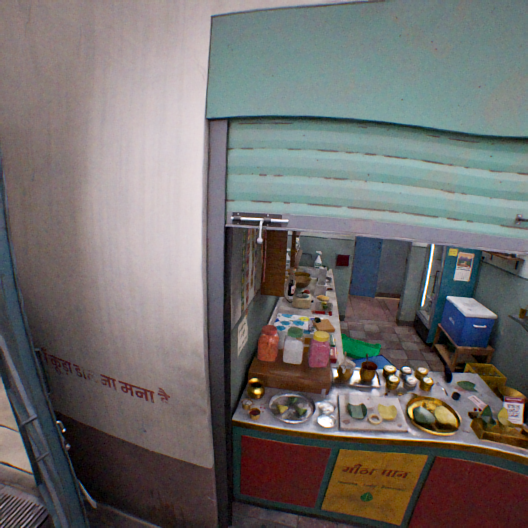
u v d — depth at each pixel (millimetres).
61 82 800
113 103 777
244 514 1424
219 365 949
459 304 2886
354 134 700
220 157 782
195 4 649
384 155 701
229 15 641
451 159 652
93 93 784
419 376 1532
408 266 3977
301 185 767
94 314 991
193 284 857
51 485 1129
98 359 1050
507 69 533
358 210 752
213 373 964
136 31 703
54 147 867
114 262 909
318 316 2516
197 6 649
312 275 4121
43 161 893
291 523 1373
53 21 753
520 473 1017
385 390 1473
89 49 749
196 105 725
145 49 712
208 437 1014
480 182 643
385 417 1230
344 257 4080
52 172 893
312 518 1401
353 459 1189
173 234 834
